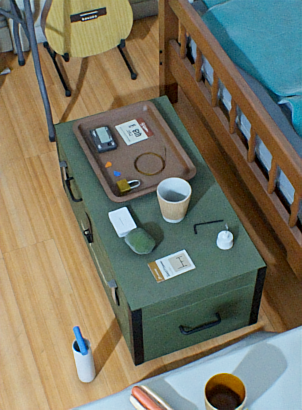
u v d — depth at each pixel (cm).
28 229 264.3
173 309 208.9
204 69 268.5
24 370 227.4
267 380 144.3
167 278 207.7
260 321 237.7
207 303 213.7
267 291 245.3
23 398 221.2
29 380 225.1
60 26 296.9
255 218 266.0
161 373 226.1
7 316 240.4
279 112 227.8
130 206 225.6
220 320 218.2
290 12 260.9
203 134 294.9
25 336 235.4
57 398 221.1
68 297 245.0
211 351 230.9
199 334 226.1
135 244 210.3
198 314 216.5
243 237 217.1
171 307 207.6
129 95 311.0
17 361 229.5
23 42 326.2
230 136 246.1
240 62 242.5
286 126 223.7
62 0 291.3
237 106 247.1
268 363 146.7
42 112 304.9
